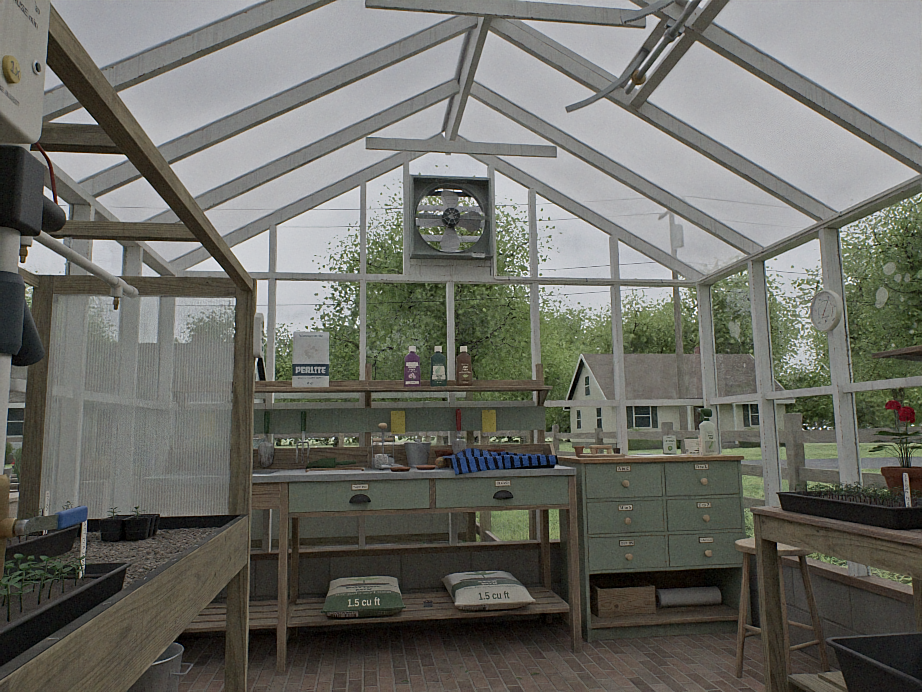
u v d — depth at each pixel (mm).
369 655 3320
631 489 3608
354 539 4249
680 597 3770
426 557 3870
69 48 869
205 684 2963
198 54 2218
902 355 2432
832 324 3025
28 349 692
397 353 28853
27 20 588
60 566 1024
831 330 3065
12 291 650
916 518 1856
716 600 3798
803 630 3259
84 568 1179
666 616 3609
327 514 3231
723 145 3095
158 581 1237
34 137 602
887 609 2734
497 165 4272
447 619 3842
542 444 3979
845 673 2181
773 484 3557
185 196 1427
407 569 3846
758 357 3641
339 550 3798
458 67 3488
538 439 4015
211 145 2797
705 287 4298
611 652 3309
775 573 2406
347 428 3830
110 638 1005
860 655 2081
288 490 3229
